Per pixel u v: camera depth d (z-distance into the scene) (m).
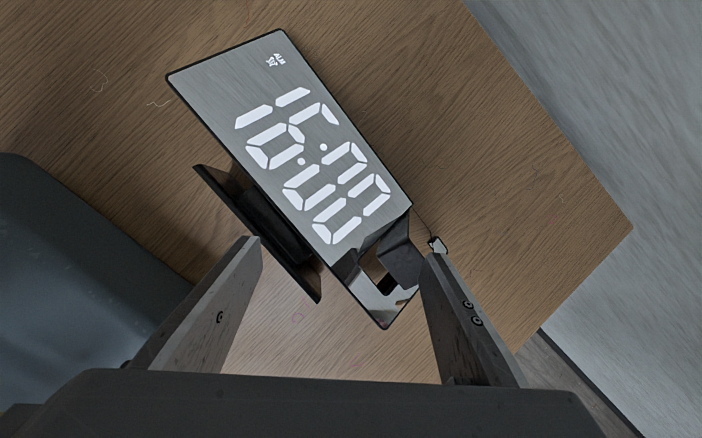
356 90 0.175
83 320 0.114
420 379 0.208
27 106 0.151
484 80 0.187
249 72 0.135
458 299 0.078
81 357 0.115
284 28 0.165
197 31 0.159
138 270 0.140
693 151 0.171
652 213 0.231
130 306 0.121
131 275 0.134
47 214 0.125
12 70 0.148
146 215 0.167
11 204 0.115
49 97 0.152
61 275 0.111
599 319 0.505
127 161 0.162
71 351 0.114
